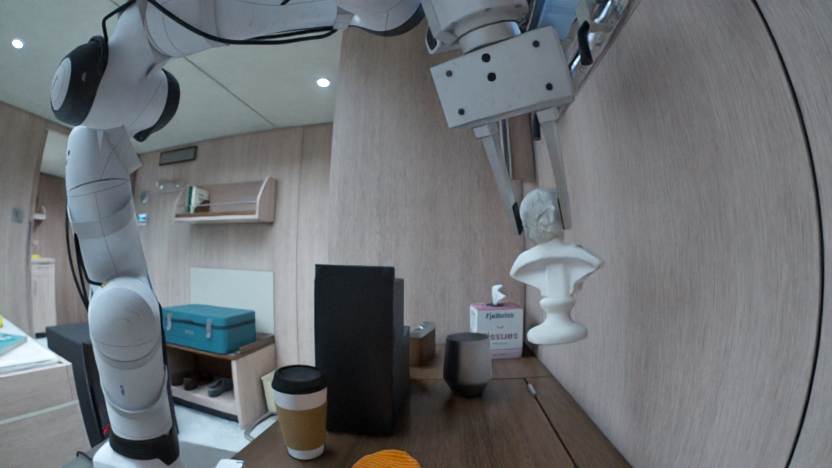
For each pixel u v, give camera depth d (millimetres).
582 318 469
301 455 304
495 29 243
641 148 296
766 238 135
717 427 152
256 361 1721
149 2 239
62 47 769
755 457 104
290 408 304
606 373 366
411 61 1002
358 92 1008
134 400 313
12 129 978
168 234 2151
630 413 289
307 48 1267
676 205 241
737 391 142
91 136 306
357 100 1005
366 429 384
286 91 1630
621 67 313
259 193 1881
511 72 256
